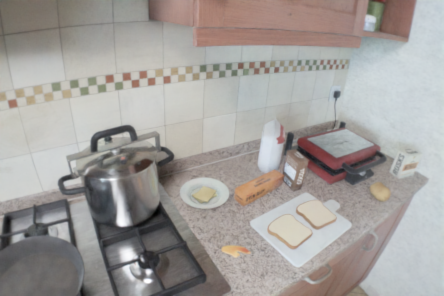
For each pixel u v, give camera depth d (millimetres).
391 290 1327
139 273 626
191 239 746
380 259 1381
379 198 916
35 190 784
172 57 845
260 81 1078
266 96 1131
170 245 721
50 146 757
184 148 1031
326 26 692
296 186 966
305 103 1285
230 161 1136
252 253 719
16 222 721
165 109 916
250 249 731
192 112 978
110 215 679
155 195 754
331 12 678
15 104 650
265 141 1018
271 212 858
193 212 854
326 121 1449
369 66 1248
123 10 701
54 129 743
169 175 1023
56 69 676
